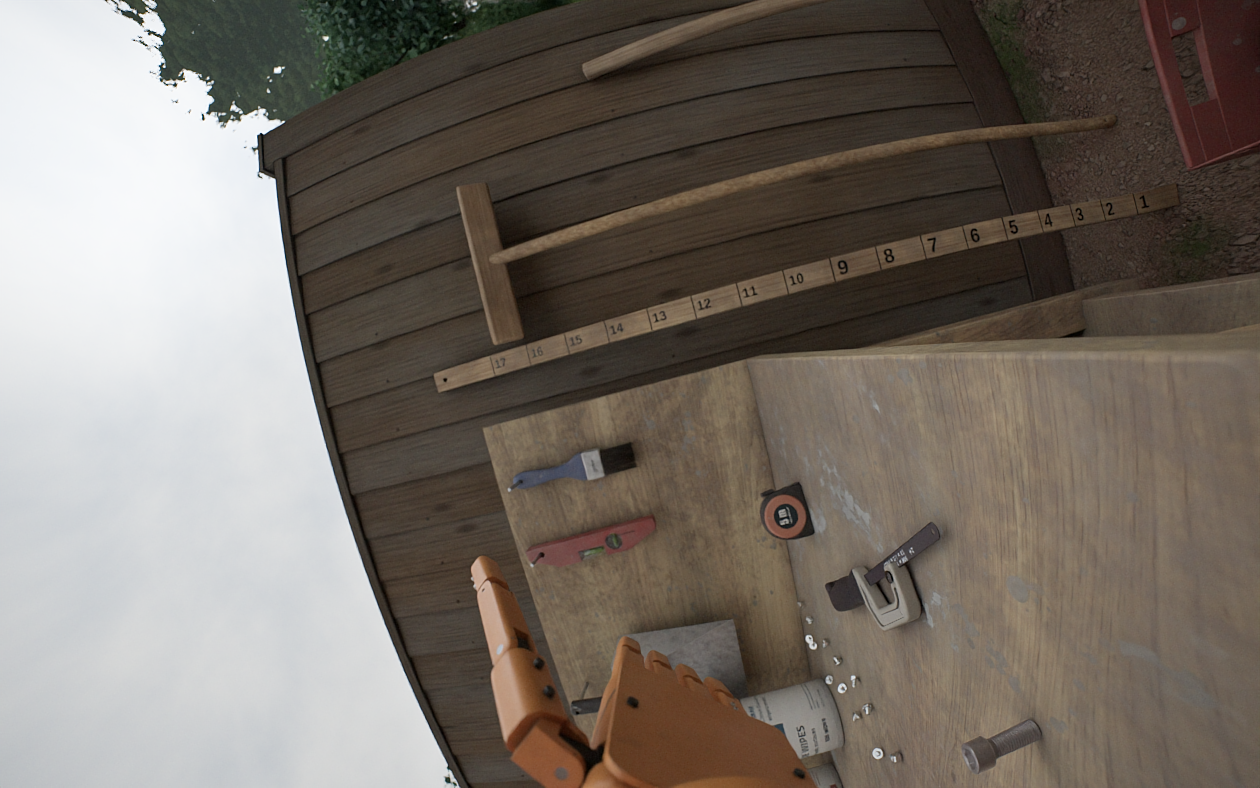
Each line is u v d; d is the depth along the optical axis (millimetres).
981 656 217
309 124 799
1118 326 514
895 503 309
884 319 773
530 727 108
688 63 759
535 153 786
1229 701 94
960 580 236
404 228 804
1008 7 626
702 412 713
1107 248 622
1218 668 93
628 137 773
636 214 666
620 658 195
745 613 733
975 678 224
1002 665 195
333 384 836
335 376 836
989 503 199
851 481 388
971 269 753
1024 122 717
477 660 863
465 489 836
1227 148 393
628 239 787
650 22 757
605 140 776
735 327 787
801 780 115
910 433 269
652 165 777
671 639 666
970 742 171
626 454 698
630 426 721
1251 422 78
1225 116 393
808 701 601
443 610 855
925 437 252
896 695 356
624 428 722
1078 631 137
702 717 140
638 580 739
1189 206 473
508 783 887
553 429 728
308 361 828
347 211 812
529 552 724
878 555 358
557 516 738
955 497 230
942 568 256
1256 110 392
